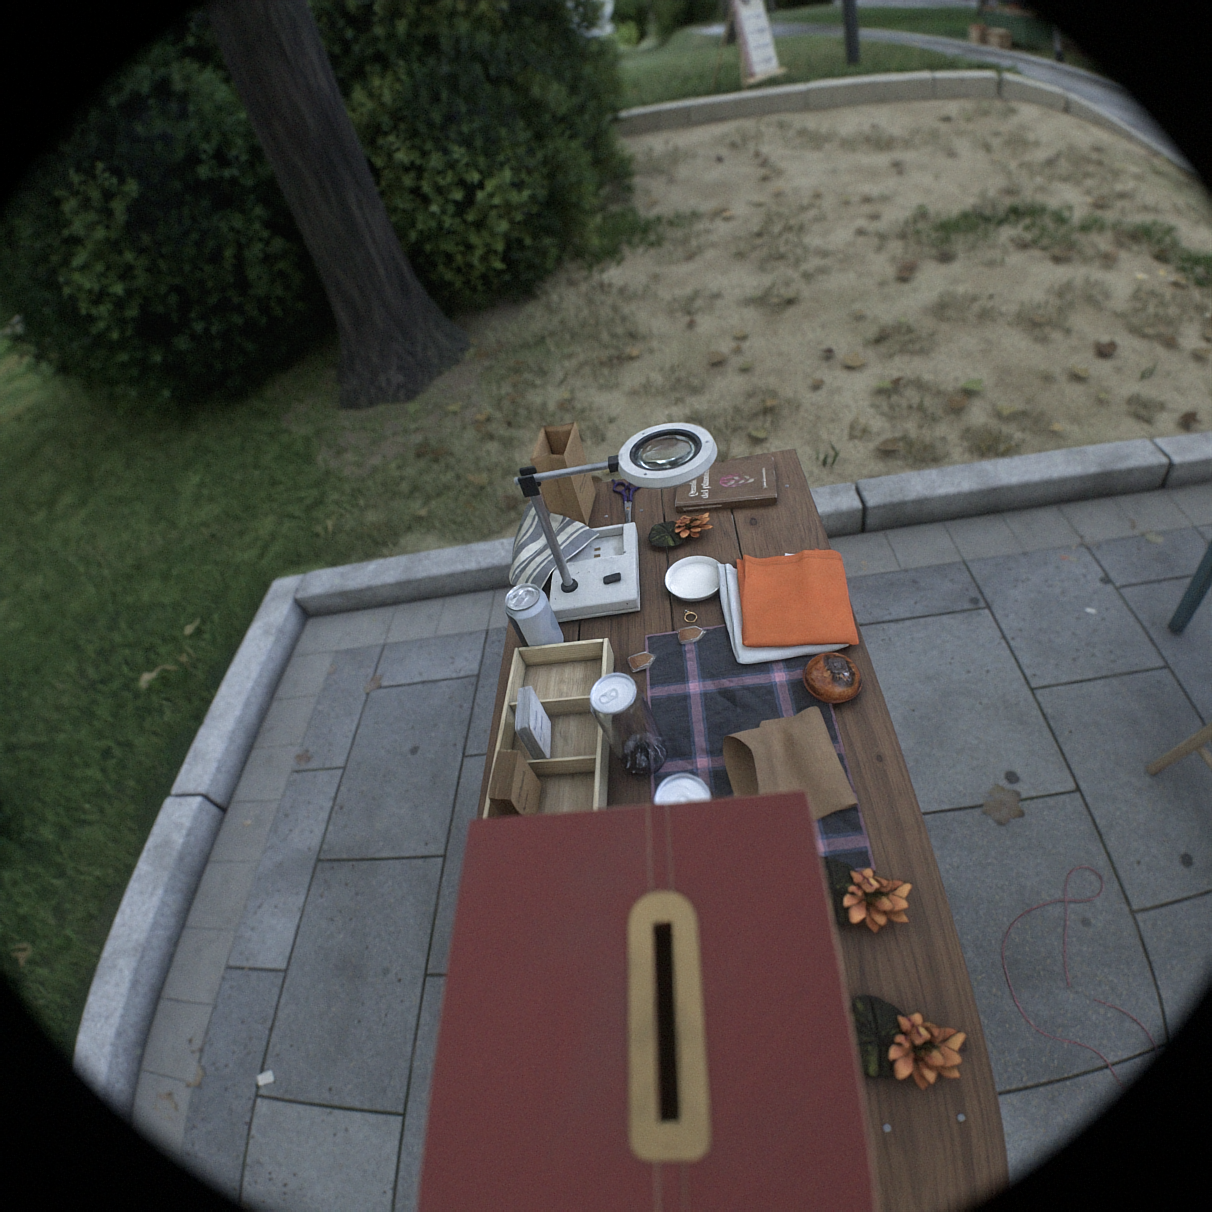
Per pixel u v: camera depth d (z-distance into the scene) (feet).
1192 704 4.697
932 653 5.681
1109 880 4.009
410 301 10.098
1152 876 3.929
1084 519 6.338
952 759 4.949
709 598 3.314
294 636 7.744
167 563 9.014
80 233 8.299
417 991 4.584
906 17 60.996
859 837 2.299
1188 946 3.521
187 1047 4.505
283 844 5.755
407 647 7.272
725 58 22.535
